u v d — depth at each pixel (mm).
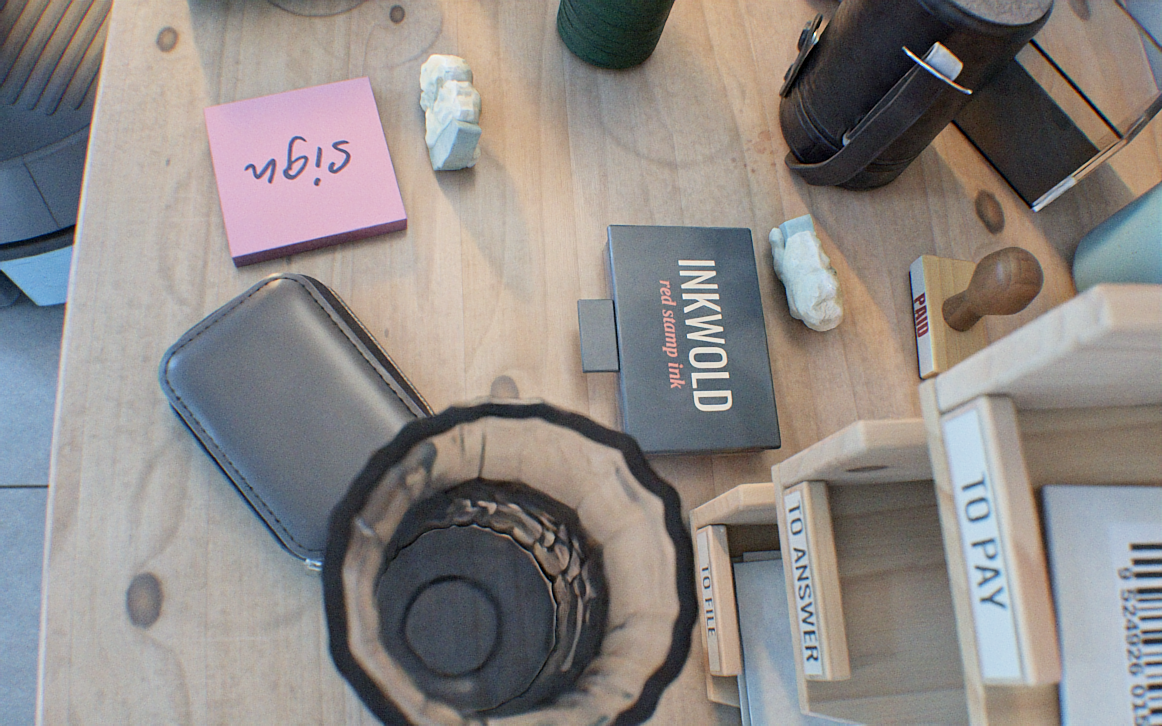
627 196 418
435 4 431
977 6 321
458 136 376
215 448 321
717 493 381
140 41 392
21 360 1026
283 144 380
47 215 850
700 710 351
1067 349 152
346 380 337
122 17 394
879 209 446
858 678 264
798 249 393
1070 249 466
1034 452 195
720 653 333
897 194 451
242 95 394
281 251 369
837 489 282
